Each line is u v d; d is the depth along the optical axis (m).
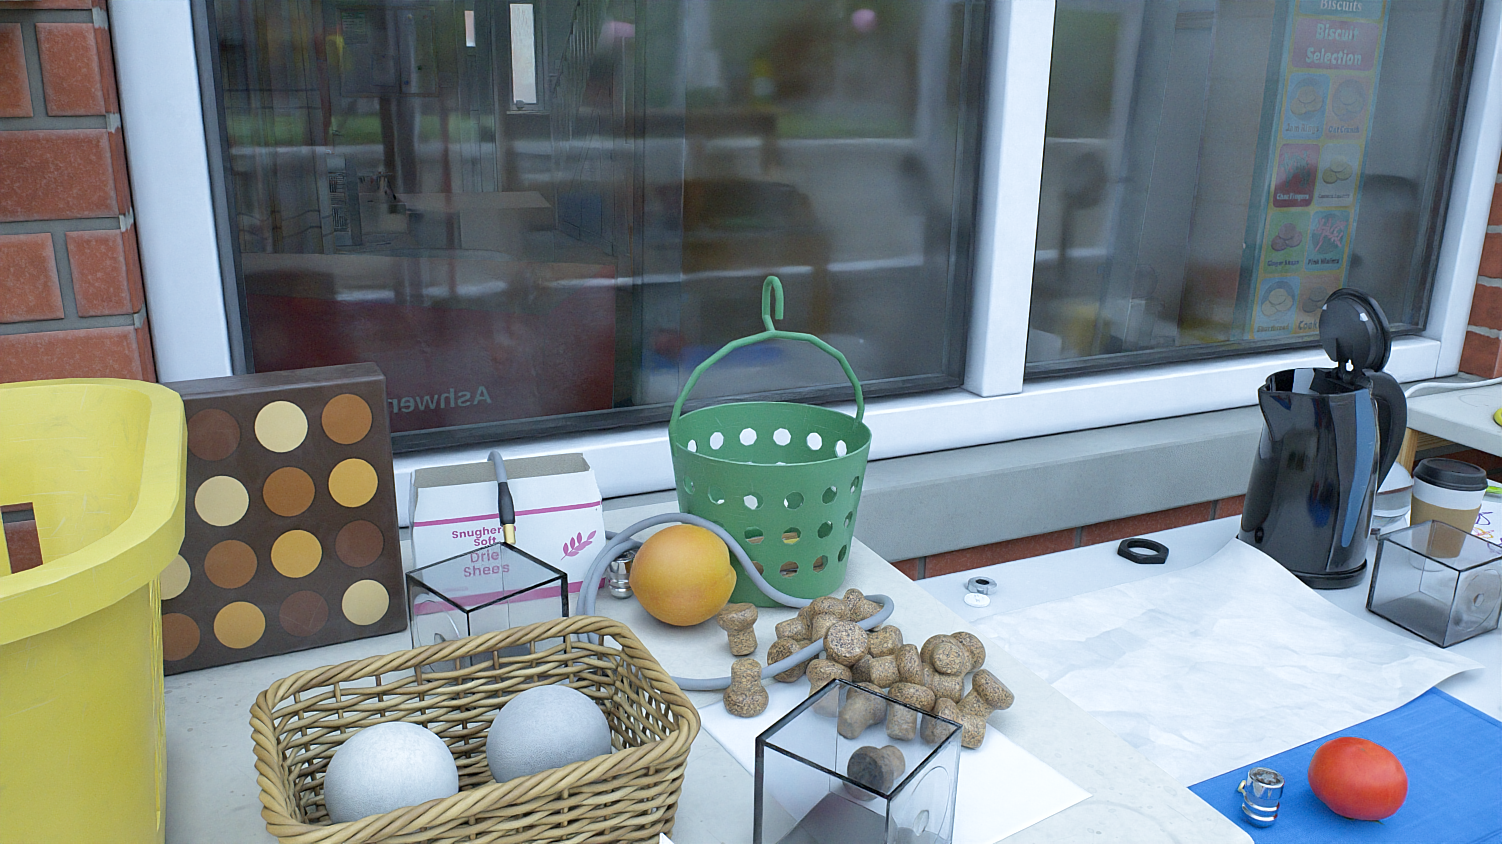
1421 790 0.720
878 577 0.905
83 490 0.644
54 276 0.797
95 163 0.788
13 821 0.420
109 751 0.451
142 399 0.619
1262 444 1.050
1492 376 1.574
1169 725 0.795
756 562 0.872
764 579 0.838
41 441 0.635
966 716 0.667
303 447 0.734
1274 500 1.031
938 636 0.729
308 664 0.755
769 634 0.809
